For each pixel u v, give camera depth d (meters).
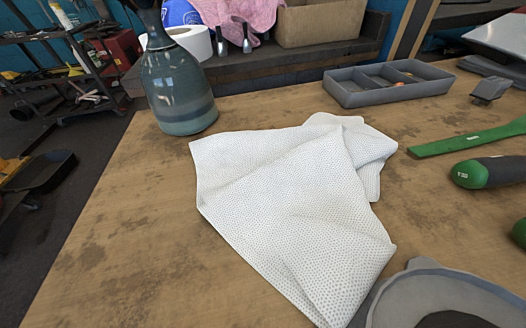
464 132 0.262
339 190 0.200
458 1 0.586
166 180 0.244
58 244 1.114
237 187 0.199
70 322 0.146
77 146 1.825
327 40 0.447
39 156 1.594
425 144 0.243
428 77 0.366
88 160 1.656
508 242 0.160
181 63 0.253
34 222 1.238
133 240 0.189
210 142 0.262
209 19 0.451
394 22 0.422
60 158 1.644
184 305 0.147
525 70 0.335
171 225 0.197
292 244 0.165
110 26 2.484
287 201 0.201
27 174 1.496
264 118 0.330
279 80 0.483
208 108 0.303
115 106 2.020
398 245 0.165
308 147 0.225
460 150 0.239
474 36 0.398
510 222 0.172
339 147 0.211
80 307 0.152
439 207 0.187
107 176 0.258
